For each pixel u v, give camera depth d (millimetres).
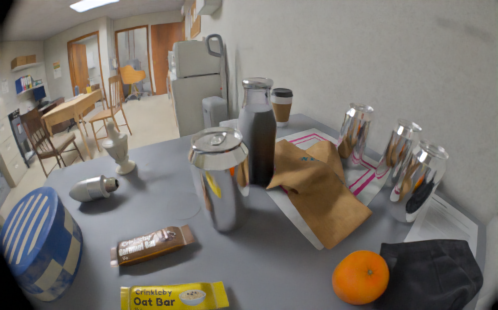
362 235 190
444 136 224
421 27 204
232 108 1301
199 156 151
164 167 318
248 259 171
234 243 190
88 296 67
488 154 125
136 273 126
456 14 117
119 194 234
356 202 219
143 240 153
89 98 1488
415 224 184
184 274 143
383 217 212
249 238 197
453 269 79
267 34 697
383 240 176
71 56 2078
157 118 2615
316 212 222
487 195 119
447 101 205
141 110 3062
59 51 1727
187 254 167
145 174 293
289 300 124
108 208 200
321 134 472
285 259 171
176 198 249
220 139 173
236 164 157
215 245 184
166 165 325
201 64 1141
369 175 307
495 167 107
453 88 185
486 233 92
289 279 147
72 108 1081
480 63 111
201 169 150
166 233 170
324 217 213
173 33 3711
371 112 276
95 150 1614
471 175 164
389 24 268
